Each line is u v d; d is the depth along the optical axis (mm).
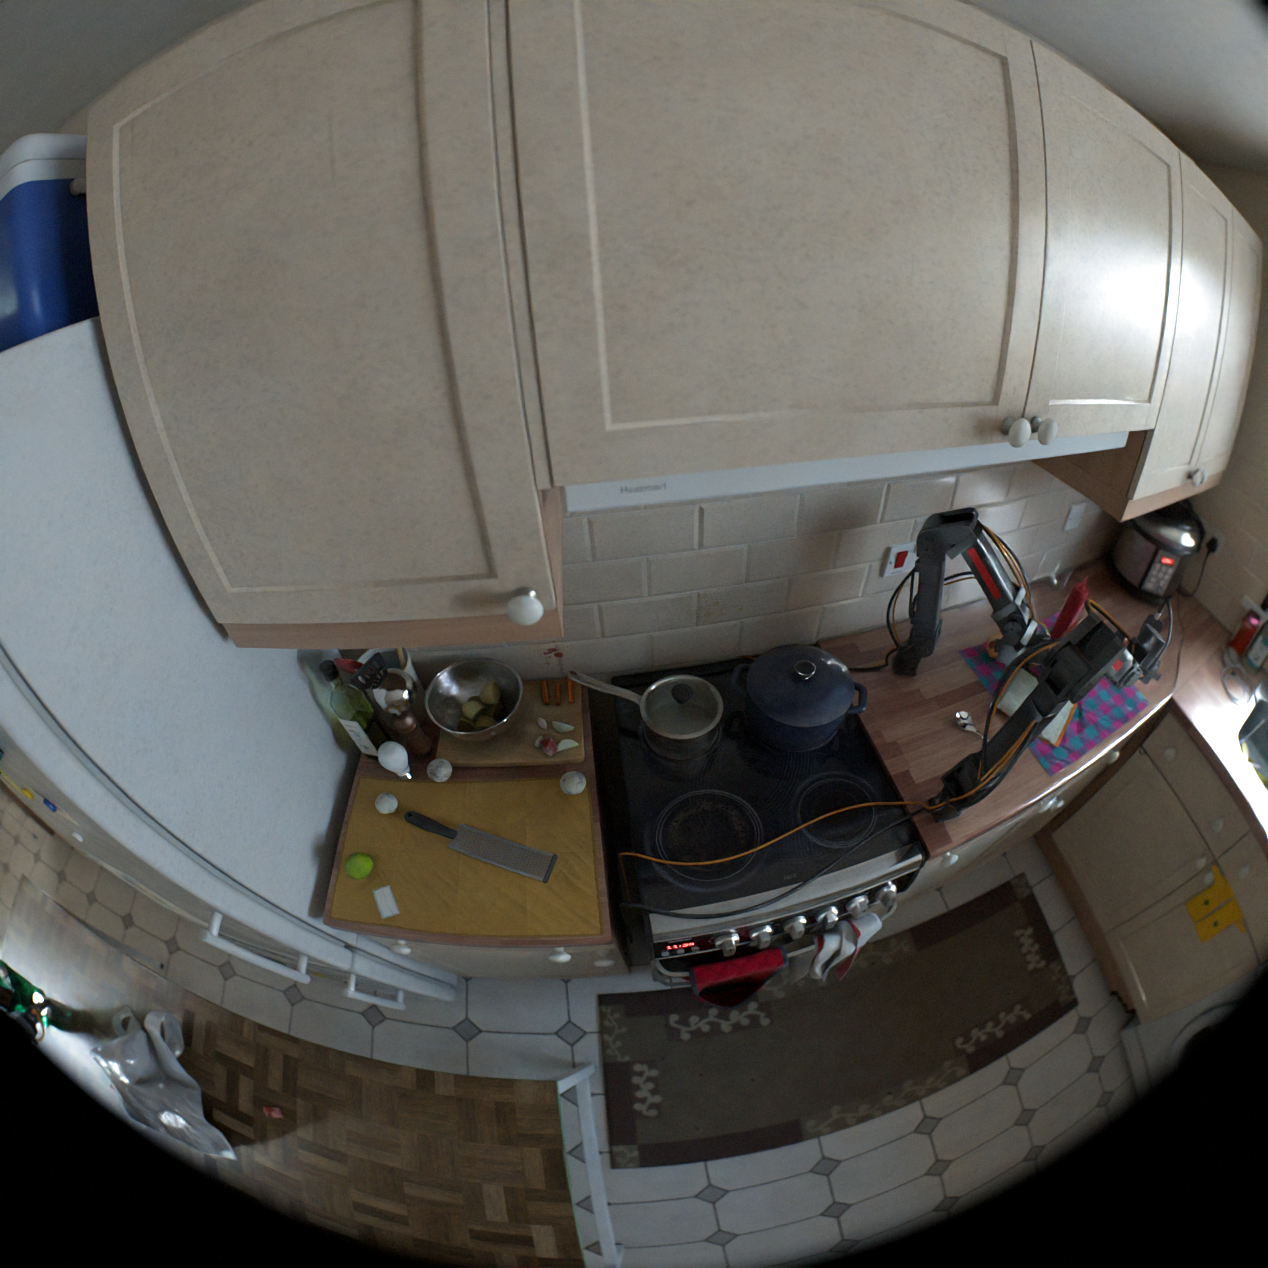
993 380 486
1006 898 912
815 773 794
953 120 340
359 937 625
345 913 535
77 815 231
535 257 385
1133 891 507
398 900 579
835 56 313
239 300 363
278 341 389
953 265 418
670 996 909
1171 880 385
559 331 418
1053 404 506
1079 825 849
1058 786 599
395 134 321
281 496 463
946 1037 542
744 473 539
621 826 1484
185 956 691
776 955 579
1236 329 476
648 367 447
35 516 259
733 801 767
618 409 463
